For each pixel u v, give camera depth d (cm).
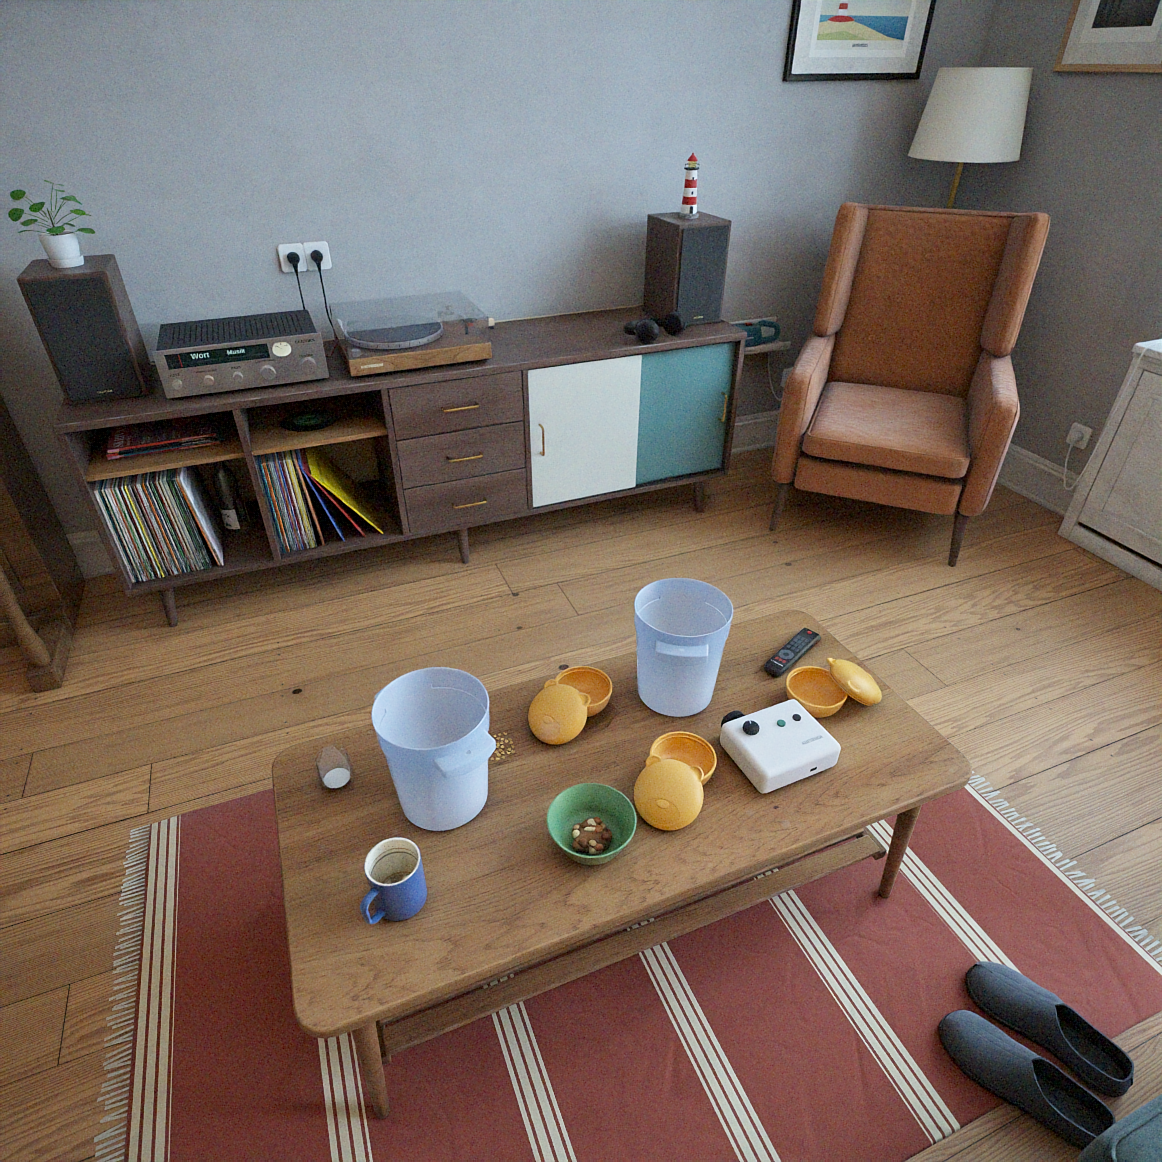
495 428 239.4
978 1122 126.6
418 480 238.9
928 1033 137.5
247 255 229.3
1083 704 208.5
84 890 162.6
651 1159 121.9
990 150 259.4
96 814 179.1
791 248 299.4
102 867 167.3
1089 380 274.9
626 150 255.1
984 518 293.3
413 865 115.0
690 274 250.4
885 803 128.9
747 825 125.2
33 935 154.3
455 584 257.4
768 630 168.1
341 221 234.0
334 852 121.2
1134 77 240.4
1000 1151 123.2
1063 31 257.0
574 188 255.3
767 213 287.3
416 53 218.2
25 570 222.9
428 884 116.4
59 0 184.9
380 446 253.7
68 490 245.7
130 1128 125.7
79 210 187.8
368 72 216.3
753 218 286.2
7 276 209.9
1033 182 278.1
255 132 213.8
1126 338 259.9
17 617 203.1
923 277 276.6
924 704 208.7
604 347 242.1
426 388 223.7
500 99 232.7
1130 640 231.4
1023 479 307.3
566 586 256.2
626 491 273.0
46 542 230.2
